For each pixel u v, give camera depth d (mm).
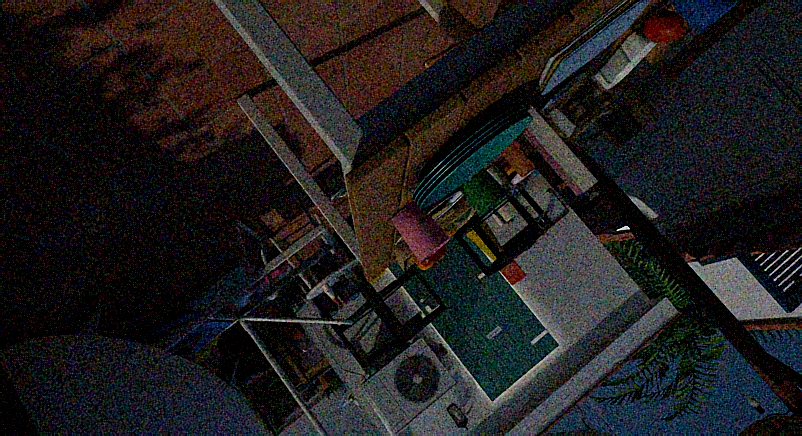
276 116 2234
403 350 5353
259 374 5293
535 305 5701
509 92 830
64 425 115
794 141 2096
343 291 5381
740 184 2473
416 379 5212
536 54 742
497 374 5559
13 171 1476
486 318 5673
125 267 2485
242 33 769
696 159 2610
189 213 2458
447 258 5798
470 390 5523
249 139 2245
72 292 2336
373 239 1144
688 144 2591
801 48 1845
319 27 1891
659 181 2958
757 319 5241
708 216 2766
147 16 1336
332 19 1904
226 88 1824
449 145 842
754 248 2835
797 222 2191
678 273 2685
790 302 3226
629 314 5689
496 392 5523
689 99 2407
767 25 1894
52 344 134
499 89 769
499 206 4945
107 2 1224
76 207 1820
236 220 2869
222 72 1734
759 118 2163
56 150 1521
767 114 2121
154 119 1702
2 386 115
